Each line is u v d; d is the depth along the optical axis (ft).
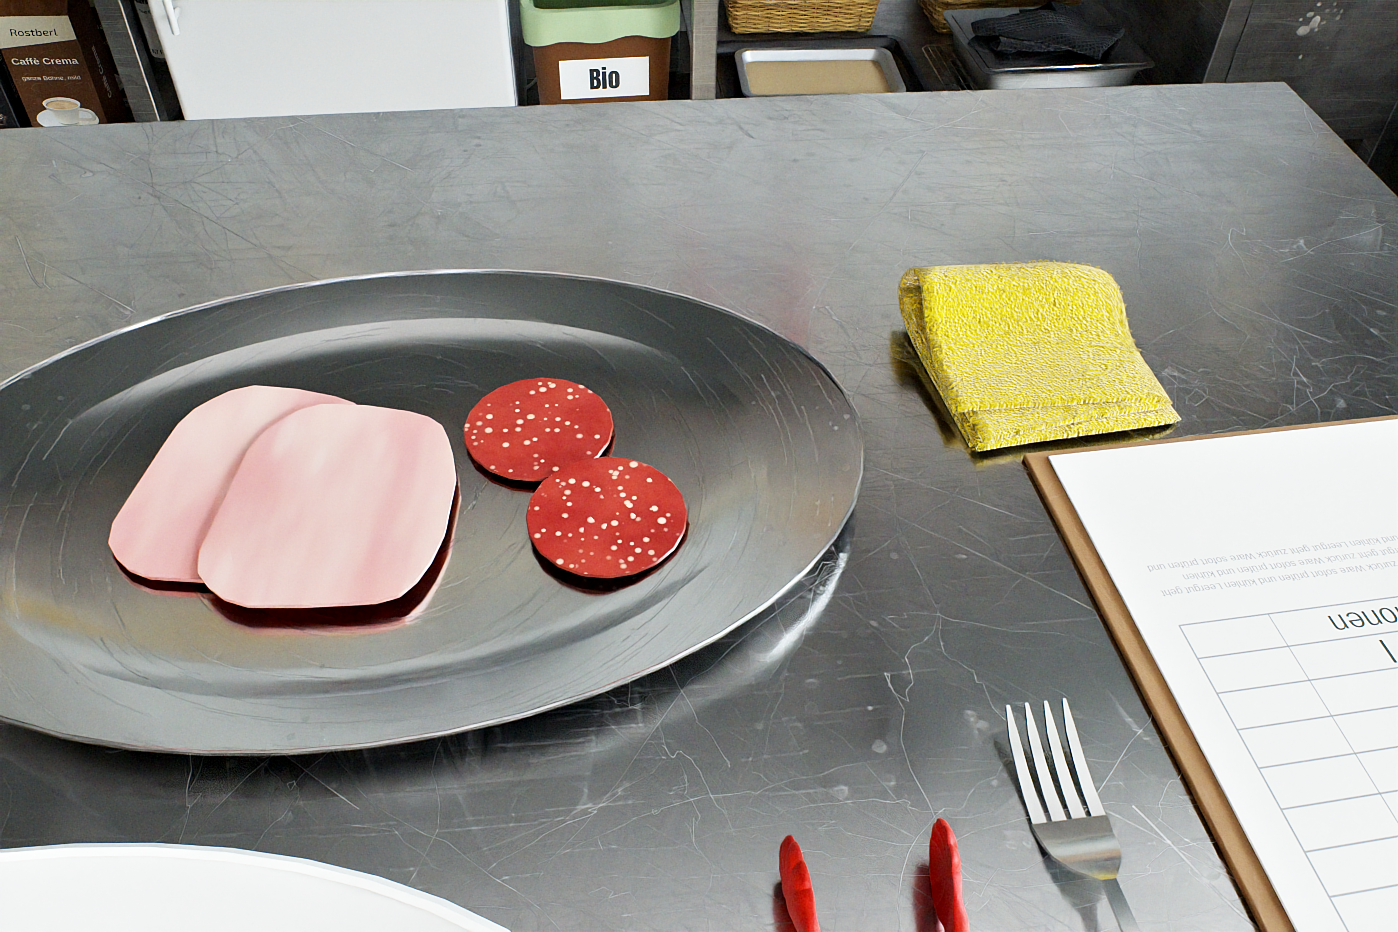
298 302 1.689
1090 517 1.456
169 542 1.395
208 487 1.461
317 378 1.633
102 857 1.070
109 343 1.608
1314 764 1.209
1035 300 1.671
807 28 7.445
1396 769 1.206
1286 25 6.291
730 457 1.518
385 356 1.666
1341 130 6.818
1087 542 1.431
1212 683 1.281
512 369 1.654
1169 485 1.498
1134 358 1.653
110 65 6.294
